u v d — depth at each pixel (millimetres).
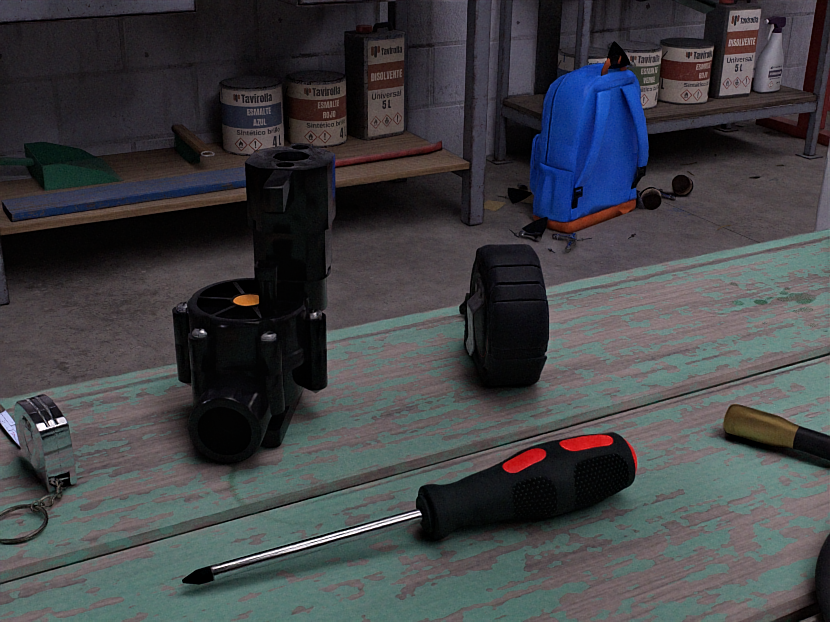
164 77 3180
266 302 521
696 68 3583
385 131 3292
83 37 3032
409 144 3234
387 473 510
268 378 511
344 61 3432
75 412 555
